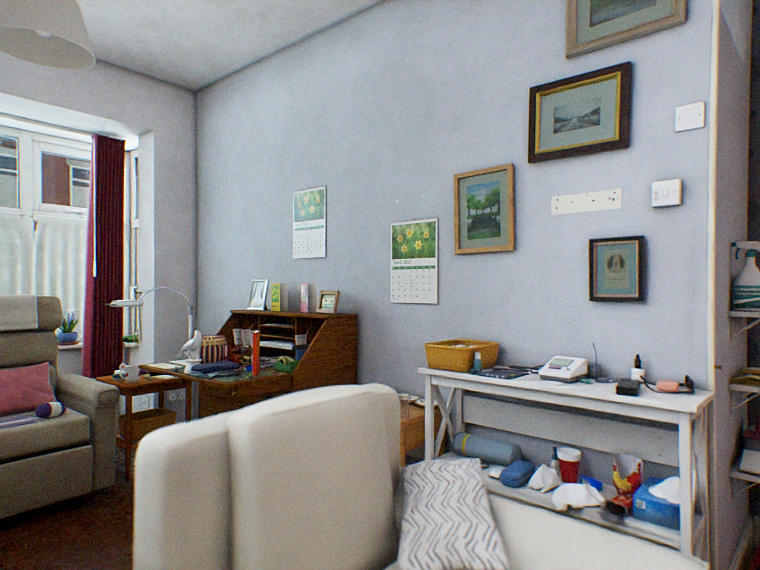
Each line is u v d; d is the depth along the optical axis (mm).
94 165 3806
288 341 3073
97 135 3816
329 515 1172
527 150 2205
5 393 2808
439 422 2407
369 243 2813
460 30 2429
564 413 2052
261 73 3465
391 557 1328
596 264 1998
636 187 1922
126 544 2352
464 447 2240
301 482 1142
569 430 2039
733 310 2089
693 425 1804
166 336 3855
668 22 1832
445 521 1251
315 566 1133
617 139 1941
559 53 2116
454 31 2451
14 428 2557
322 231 3054
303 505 1134
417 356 2594
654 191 1860
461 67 2425
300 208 3188
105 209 3922
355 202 2884
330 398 1287
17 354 2999
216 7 2833
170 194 3877
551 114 2122
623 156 1952
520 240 2225
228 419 1151
